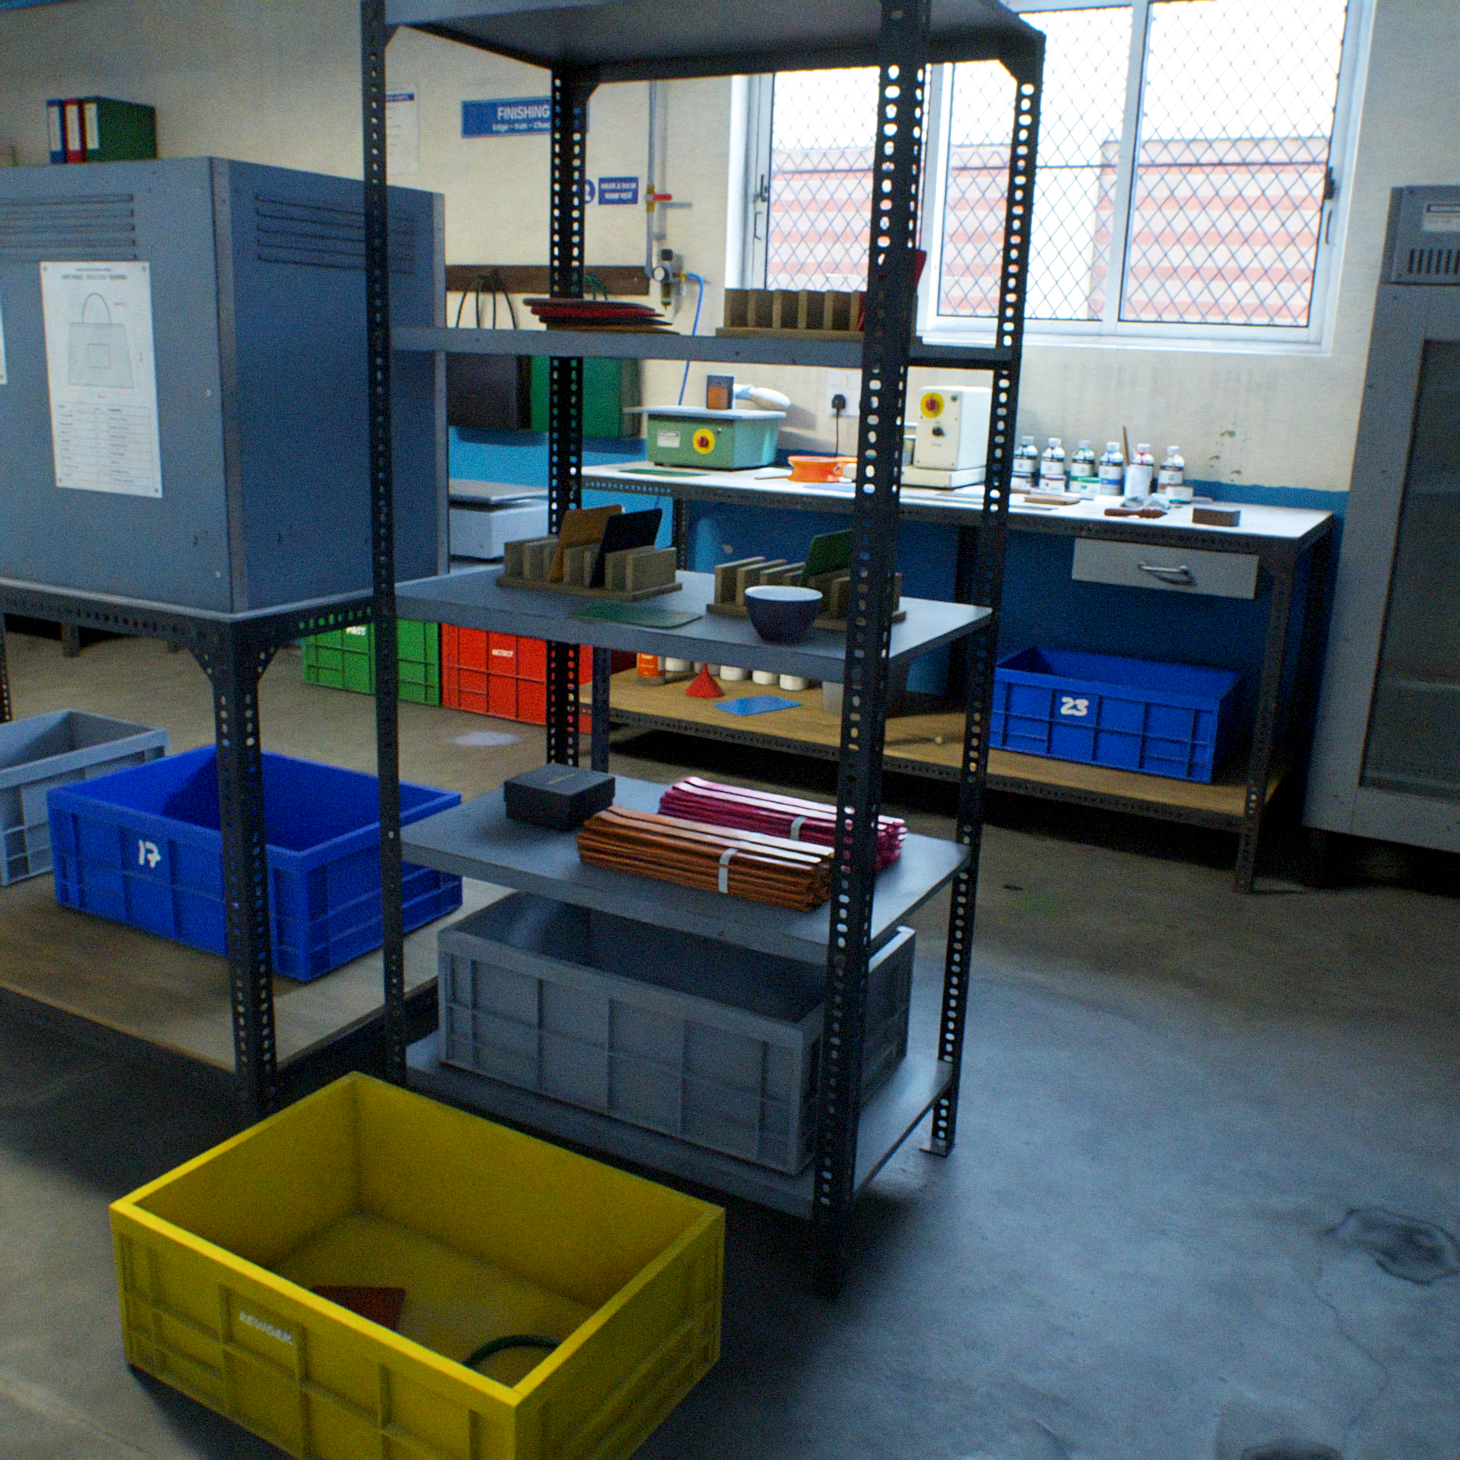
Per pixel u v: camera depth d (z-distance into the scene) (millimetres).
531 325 4899
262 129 5276
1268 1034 2704
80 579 2001
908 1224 2073
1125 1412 1711
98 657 5399
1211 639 4048
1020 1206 2127
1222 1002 2834
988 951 3038
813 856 1930
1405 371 3103
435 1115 1913
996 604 2065
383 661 2032
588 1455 1541
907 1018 2231
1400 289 3075
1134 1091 2475
